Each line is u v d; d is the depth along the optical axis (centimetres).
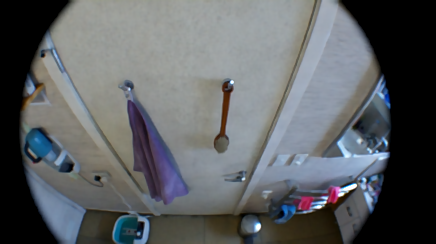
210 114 68.7
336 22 41.0
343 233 127.8
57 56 47.1
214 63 52.4
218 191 128.9
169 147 85.6
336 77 54.7
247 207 159.6
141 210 167.6
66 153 86.1
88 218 171.1
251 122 72.3
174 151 88.2
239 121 71.8
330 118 70.0
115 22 42.4
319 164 100.3
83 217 171.3
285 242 156.6
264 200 145.7
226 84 55.1
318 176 113.2
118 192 131.4
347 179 121.1
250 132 77.2
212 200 144.0
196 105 65.1
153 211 165.1
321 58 49.8
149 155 76.4
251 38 46.6
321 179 117.4
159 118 70.2
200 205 154.0
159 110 66.9
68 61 49.8
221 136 74.8
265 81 57.3
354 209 120.1
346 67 51.5
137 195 131.9
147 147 73.6
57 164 79.9
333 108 65.7
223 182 116.8
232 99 63.0
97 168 102.0
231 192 130.7
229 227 169.4
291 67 53.1
